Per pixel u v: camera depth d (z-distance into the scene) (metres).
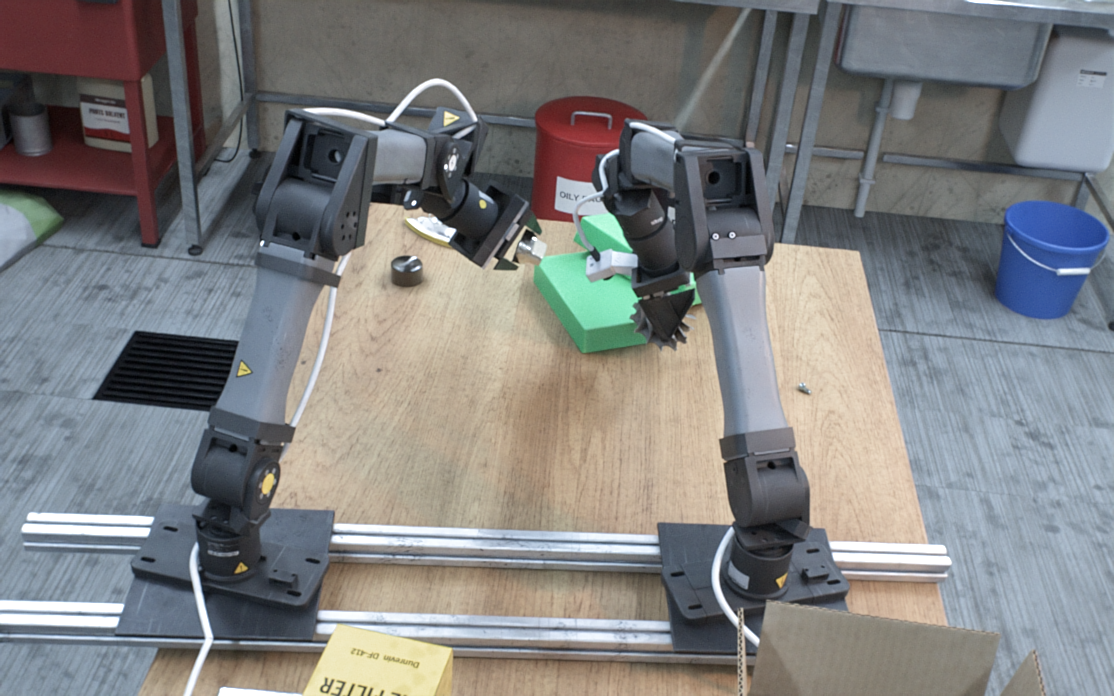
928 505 2.937
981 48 3.253
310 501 1.465
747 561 1.302
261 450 1.254
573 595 1.373
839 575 1.361
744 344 1.301
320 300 1.812
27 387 3.054
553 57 3.913
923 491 2.977
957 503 2.951
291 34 3.933
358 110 4.057
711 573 1.349
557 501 1.496
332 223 1.238
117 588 2.545
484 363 1.714
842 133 3.982
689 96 3.951
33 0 3.224
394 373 1.681
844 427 1.655
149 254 3.590
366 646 1.044
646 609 1.364
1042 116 3.589
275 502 1.460
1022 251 3.561
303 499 1.467
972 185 4.047
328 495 1.476
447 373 1.689
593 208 3.549
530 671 1.282
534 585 1.381
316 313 1.784
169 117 3.923
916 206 4.101
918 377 3.363
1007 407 3.280
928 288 3.746
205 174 3.989
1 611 1.262
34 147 3.642
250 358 1.251
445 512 1.466
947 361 3.435
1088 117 3.581
